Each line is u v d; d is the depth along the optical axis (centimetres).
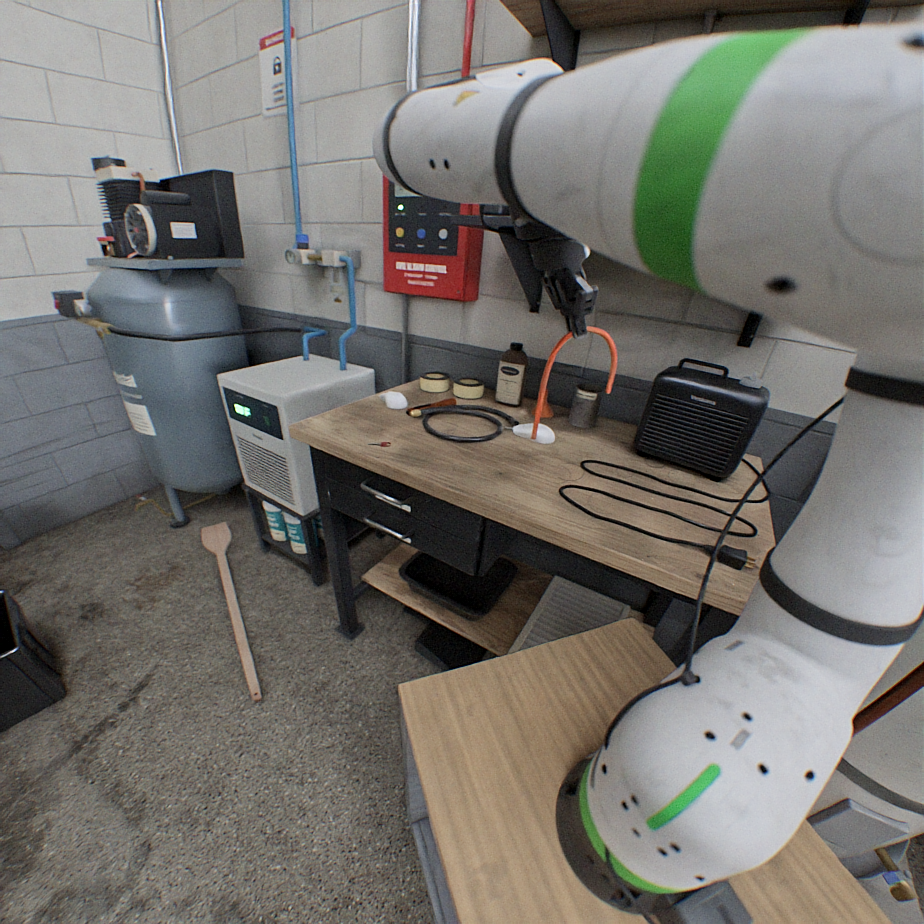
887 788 55.3
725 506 71.9
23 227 125.3
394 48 93.7
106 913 63.8
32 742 90.5
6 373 136.6
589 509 68.5
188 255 125.1
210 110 135.6
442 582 135.0
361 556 170.7
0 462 143.3
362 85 102.7
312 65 107.2
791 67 11.0
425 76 93.5
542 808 37.8
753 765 22.7
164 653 121.0
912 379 22.3
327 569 162.2
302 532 139.5
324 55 103.9
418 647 128.7
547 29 65.7
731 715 25.8
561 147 19.1
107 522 175.6
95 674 111.1
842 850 66.3
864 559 26.6
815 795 23.4
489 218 74.8
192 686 112.4
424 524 85.0
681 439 80.2
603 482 77.2
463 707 47.4
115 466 183.7
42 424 152.6
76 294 123.6
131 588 143.2
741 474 84.0
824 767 24.2
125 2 118.5
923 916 68.2
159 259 120.0
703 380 75.4
